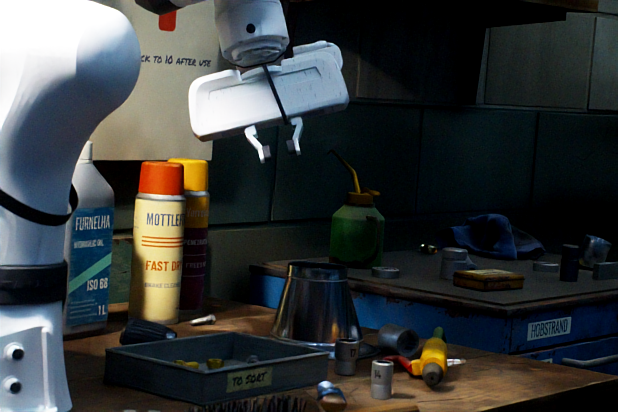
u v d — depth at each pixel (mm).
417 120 2688
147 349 1647
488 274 2187
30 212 1396
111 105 1387
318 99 1918
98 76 1357
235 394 1557
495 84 2883
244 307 2166
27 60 1362
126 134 2074
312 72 1929
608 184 3279
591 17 3149
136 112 2085
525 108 2984
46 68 1357
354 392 1636
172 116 2141
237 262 2345
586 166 3193
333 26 2475
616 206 3330
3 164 1388
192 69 2164
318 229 2497
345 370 1725
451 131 2780
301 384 1641
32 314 1412
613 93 3252
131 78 1388
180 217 1975
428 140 2725
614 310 2294
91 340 1831
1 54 1376
